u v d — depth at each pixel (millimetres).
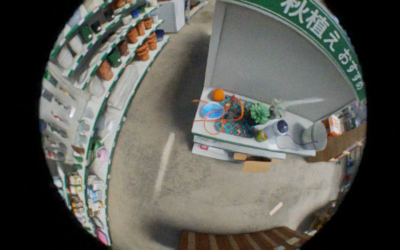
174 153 1335
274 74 403
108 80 1058
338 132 950
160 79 1680
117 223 810
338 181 1074
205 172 1281
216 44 351
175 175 1243
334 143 847
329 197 952
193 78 1716
